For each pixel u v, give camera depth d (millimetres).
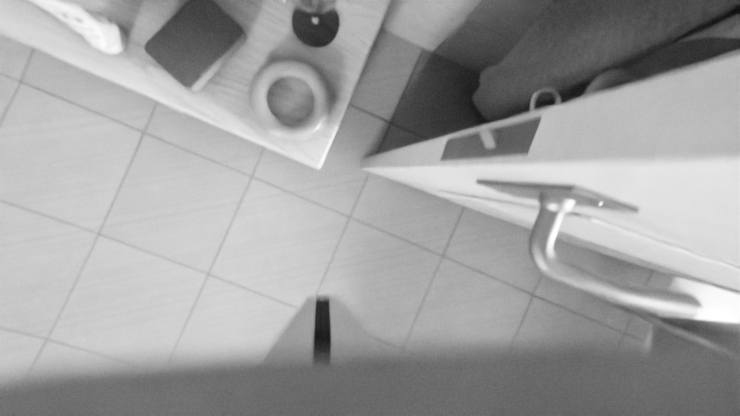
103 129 1284
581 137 214
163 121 1297
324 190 1350
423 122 1367
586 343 1454
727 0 572
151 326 1325
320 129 573
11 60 1256
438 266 1397
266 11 573
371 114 1353
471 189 605
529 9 912
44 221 1284
